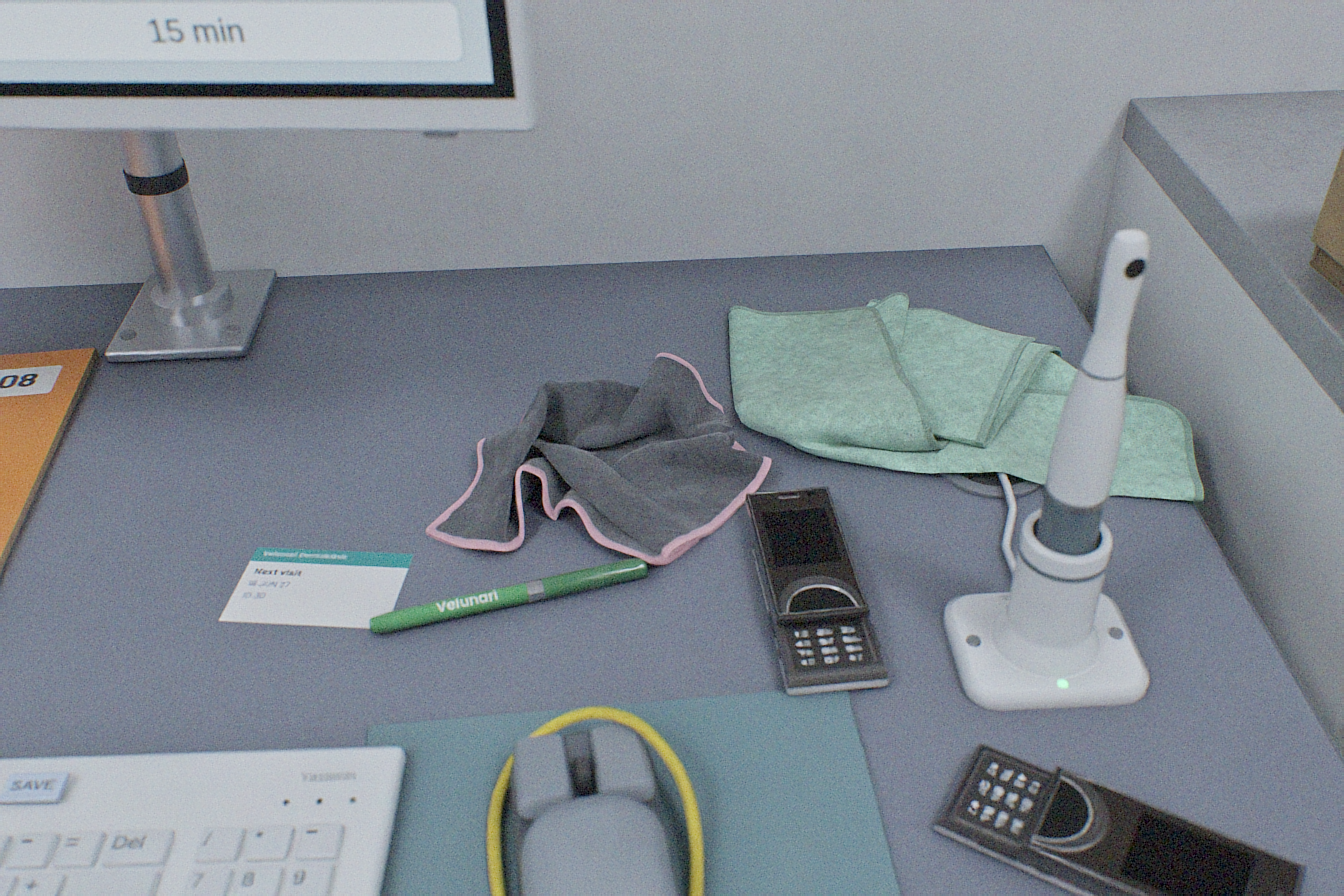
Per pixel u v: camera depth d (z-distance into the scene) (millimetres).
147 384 806
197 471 733
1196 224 771
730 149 875
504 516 671
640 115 857
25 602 649
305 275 917
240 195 877
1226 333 739
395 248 907
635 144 870
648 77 842
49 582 661
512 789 525
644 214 901
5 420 767
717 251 922
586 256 919
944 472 710
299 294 893
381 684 600
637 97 850
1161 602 633
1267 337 691
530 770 520
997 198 908
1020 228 924
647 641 619
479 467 716
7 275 905
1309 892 503
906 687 592
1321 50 855
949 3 823
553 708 586
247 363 824
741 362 799
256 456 744
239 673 607
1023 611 578
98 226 886
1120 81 861
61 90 515
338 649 619
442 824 533
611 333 844
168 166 792
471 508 694
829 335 825
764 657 609
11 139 845
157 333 838
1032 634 580
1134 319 874
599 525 680
